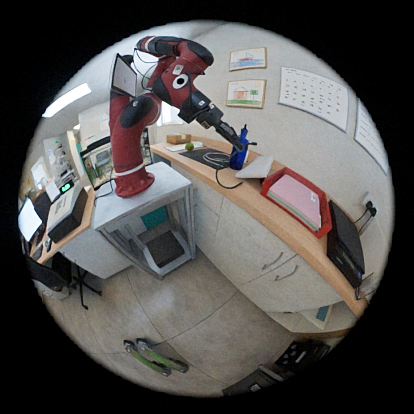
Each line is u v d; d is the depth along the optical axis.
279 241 0.302
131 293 0.671
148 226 1.168
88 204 0.485
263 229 0.343
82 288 0.439
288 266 0.293
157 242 0.881
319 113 0.183
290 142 0.437
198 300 0.739
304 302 0.234
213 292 0.802
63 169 1.409
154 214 1.138
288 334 0.332
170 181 0.445
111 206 0.314
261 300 0.530
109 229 0.283
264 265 0.389
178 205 0.971
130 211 0.316
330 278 0.127
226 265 0.714
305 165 0.427
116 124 0.198
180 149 0.752
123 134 0.224
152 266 0.803
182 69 0.099
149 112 0.239
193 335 0.477
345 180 0.229
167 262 0.824
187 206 0.507
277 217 0.285
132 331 0.370
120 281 0.724
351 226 0.174
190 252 0.917
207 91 0.615
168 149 0.763
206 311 0.664
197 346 0.388
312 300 0.196
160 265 0.777
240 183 0.390
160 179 0.457
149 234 1.203
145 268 0.556
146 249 0.913
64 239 0.243
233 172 0.481
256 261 0.436
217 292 0.802
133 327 0.409
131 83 0.148
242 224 0.421
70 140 1.300
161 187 0.410
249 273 0.521
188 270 0.949
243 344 0.382
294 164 0.484
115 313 0.446
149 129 2.421
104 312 0.391
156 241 0.887
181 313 0.631
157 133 1.860
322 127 0.224
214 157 0.619
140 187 0.390
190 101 0.165
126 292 0.661
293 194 0.335
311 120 0.255
